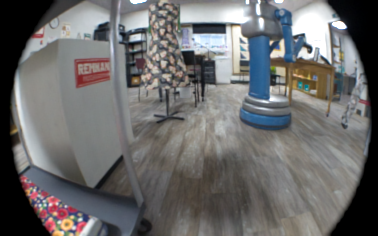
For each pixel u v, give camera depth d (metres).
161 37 1.541
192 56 2.075
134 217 0.449
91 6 3.036
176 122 1.791
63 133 0.528
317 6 2.419
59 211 0.303
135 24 4.788
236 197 0.717
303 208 0.545
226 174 0.905
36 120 0.537
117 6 0.304
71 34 2.647
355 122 1.474
